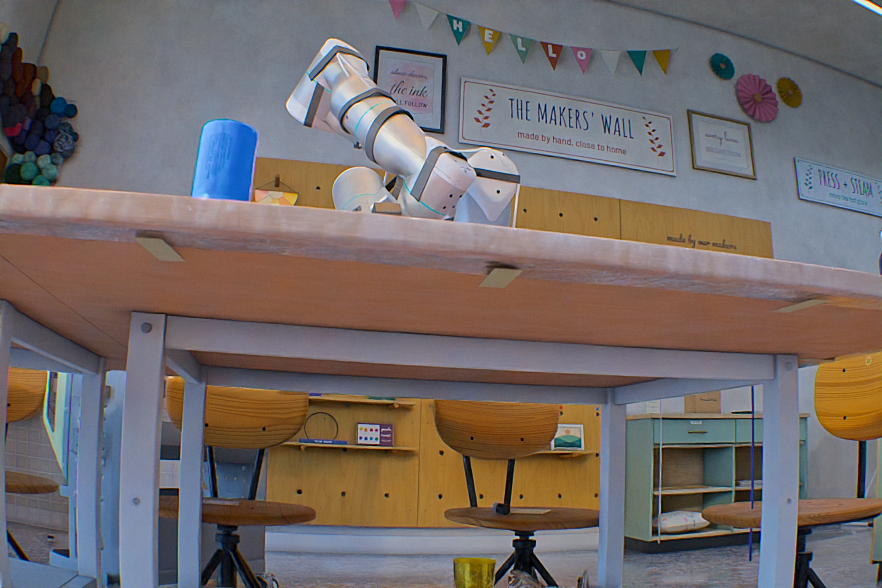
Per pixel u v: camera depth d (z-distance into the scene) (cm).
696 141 484.2
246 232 52.4
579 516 171.8
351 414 385.8
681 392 139.1
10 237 53.6
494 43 453.5
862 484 148.3
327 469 376.8
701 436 402.9
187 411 143.4
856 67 536.3
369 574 314.3
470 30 456.6
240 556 164.3
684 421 401.8
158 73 398.7
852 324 83.0
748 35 515.9
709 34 510.7
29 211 48.2
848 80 547.4
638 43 490.0
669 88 488.9
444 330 93.0
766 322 82.6
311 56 425.2
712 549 390.8
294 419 190.1
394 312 81.8
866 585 235.5
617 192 460.4
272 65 417.8
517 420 207.7
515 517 167.6
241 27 417.4
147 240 53.2
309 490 372.2
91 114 383.7
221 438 184.7
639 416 407.8
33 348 99.0
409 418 393.3
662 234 456.7
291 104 148.8
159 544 198.0
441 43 449.3
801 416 422.0
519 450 205.0
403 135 132.0
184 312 85.9
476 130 441.0
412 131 132.9
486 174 148.7
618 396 165.8
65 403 205.9
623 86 478.6
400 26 444.4
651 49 492.0
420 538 387.0
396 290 70.5
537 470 405.9
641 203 457.0
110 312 87.9
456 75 447.3
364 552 377.9
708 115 490.8
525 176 445.5
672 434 398.3
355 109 136.5
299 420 190.1
